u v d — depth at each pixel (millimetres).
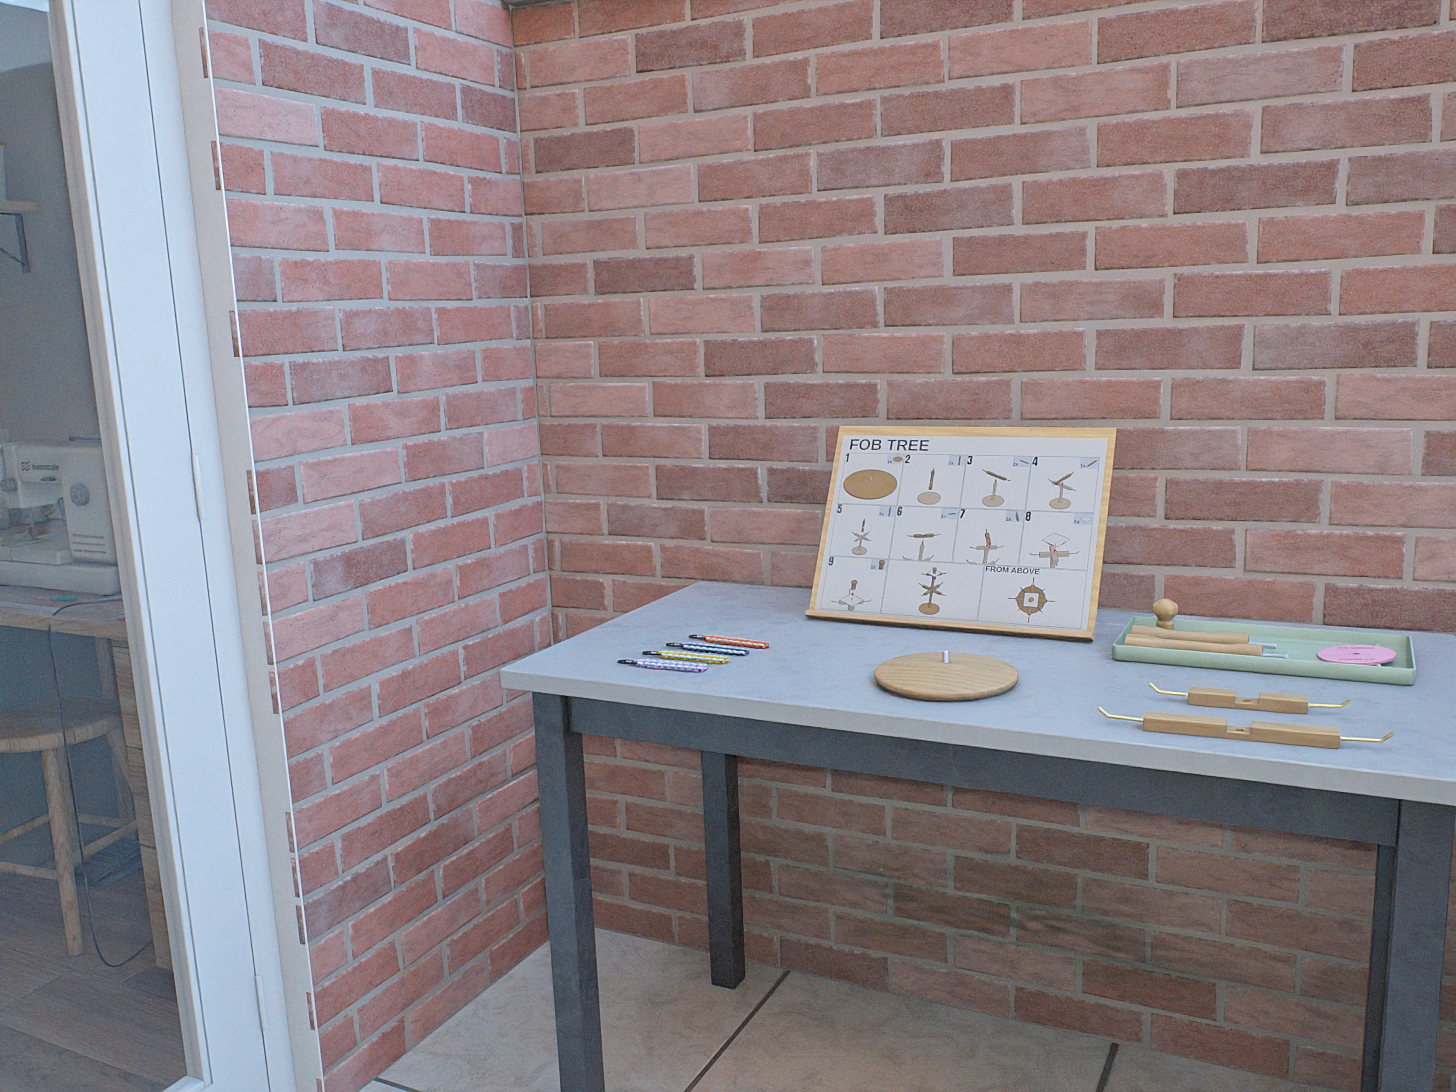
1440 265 1663
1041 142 1866
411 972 2131
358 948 2008
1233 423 1819
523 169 2287
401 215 2011
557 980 1830
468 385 2189
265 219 1760
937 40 1905
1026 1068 2025
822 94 2004
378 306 1977
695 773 2366
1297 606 1825
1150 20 1766
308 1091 1967
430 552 2116
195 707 1767
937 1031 2140
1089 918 2063
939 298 1980
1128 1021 2064
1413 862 1268
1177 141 1779
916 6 1911
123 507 1660
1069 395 1916
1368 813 1293
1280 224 1740
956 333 1979
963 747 1485
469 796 2248
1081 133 1838
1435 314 1677
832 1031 2153
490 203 2211
